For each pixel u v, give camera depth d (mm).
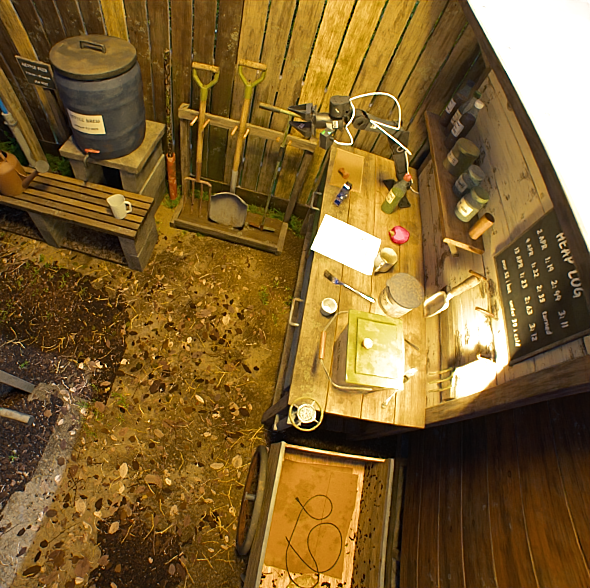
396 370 1014
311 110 1215
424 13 1250
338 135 1894
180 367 1854
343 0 1270
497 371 880
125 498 1458
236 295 2157
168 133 1887
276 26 1414
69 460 1481
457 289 1116
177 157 2235
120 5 1402
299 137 1951
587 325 627
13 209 2043
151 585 1309
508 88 554
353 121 1223
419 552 1228
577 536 729
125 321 1904
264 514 1177
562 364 670
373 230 1556
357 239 1506
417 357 1285
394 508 1552
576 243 356
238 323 2068
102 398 1676
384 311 1345
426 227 1596
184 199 2247
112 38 1411
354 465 1500
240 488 1612
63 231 2012
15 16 1516
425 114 1477
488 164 1166
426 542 1211
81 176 1837
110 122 1483
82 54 1295
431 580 1116
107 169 2053
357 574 1216
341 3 1281
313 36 1429
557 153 395
